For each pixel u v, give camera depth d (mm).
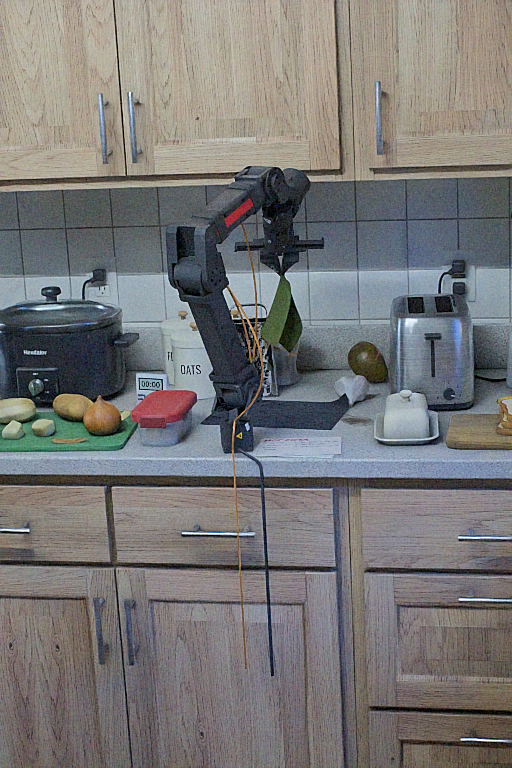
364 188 3009
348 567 2602
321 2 2603
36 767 2818
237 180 2550
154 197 3094
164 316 3165
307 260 3074
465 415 2665
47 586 2700
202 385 2926
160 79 2701
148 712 2736
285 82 2657
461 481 2519
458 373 2733
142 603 2674
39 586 2703
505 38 2564
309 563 2592
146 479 2625
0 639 2752
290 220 2620
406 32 2597
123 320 3184
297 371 3113
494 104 2599
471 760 2646
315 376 3064
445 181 2974
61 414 2781
